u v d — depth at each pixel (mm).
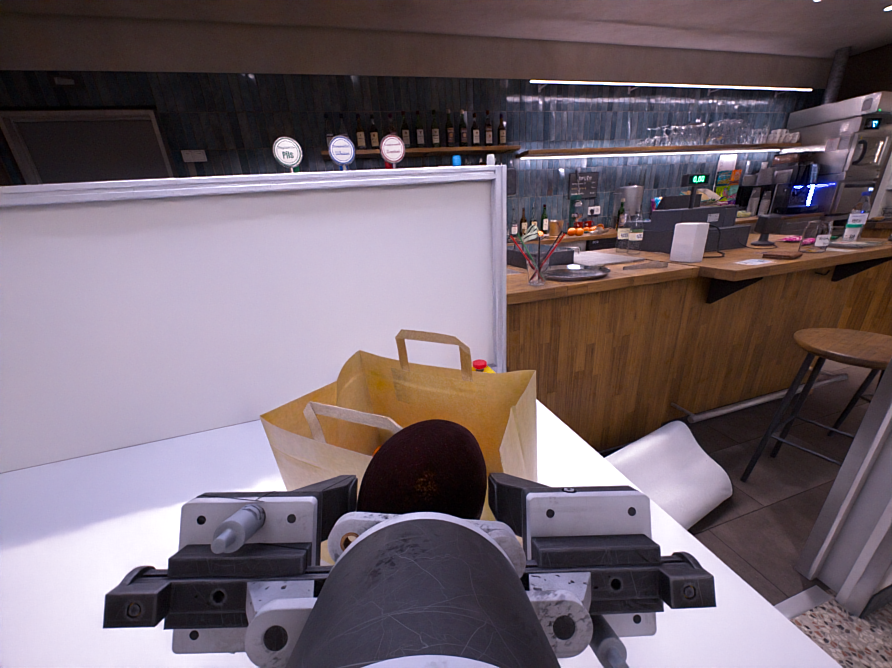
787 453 1563
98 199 613
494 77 2959
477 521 98
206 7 2188
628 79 3289
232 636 104
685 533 491
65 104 2282
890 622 930
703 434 1731
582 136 3351
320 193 742
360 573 67
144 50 2302
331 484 162
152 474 695
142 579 96
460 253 883
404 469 160
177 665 383
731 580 426
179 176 2584
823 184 3723
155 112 2451
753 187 3892
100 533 564
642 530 114
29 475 719
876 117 3413
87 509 616
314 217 754
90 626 428
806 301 1695
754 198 3803
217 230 707
